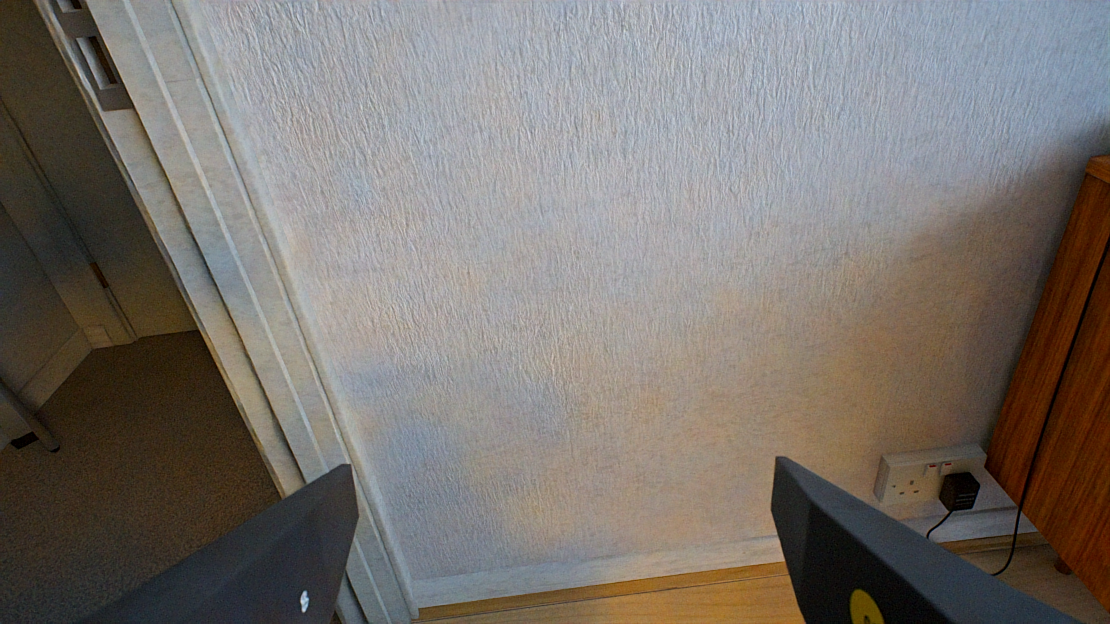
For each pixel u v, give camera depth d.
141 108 0.636
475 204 0.761
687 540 1.117
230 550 0.080
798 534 0.095
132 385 1.818
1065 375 0.847
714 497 1.063
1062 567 1.086
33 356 1.790
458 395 0.912
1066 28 0.703
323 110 0.693
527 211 0.771
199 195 0.686
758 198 0.783
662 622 1.089
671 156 0.747
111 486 1.497
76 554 1.345
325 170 0.728
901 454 1.031
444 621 1.132
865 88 0.721
